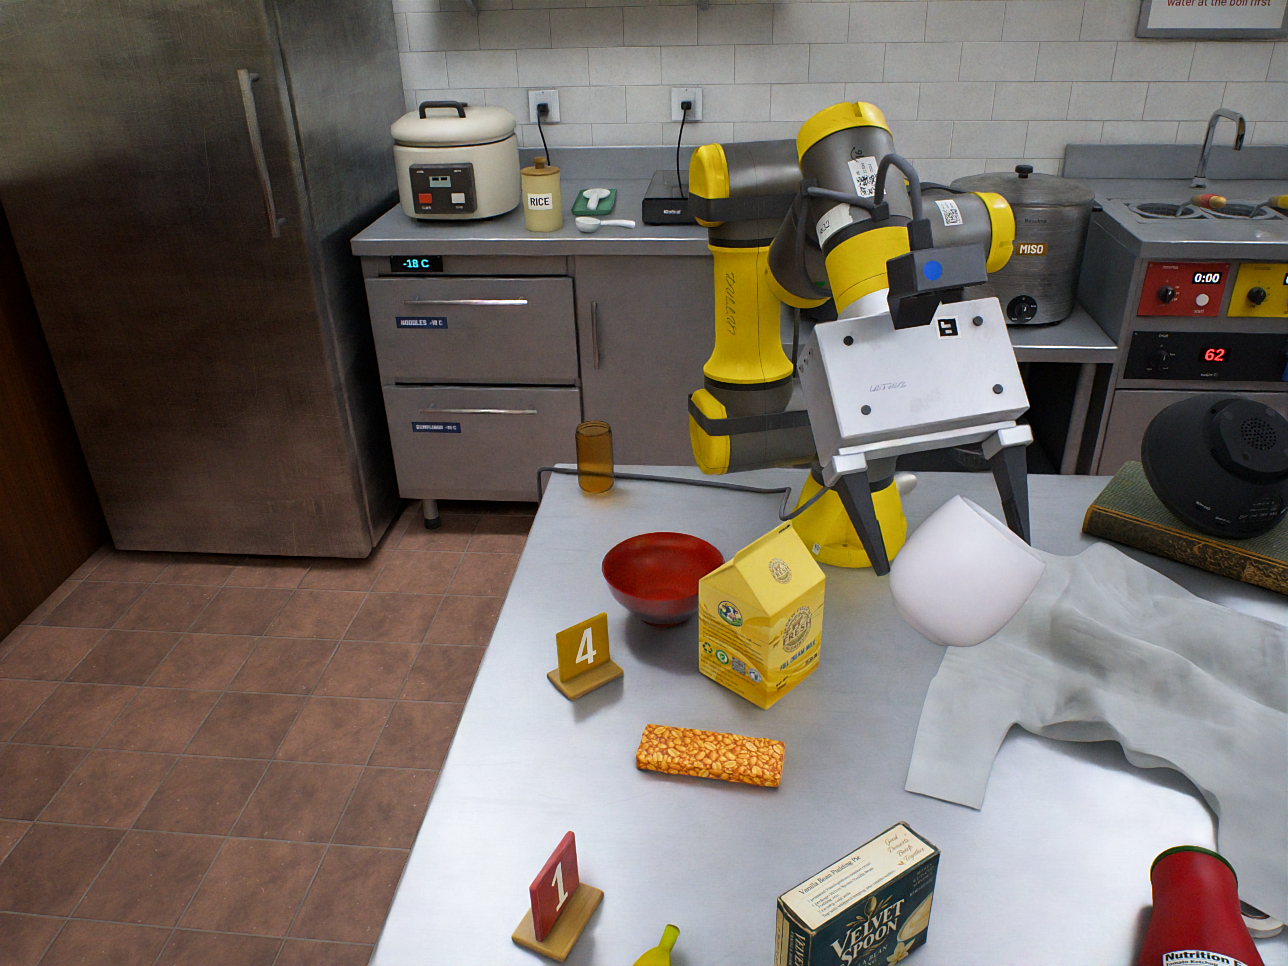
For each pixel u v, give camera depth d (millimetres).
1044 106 2633
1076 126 2649
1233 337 2242
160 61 2022
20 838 1841
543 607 1014
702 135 2759
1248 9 2455
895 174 637
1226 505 1003
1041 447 2768
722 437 972
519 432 2552
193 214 2177
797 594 843
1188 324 2242
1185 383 2310
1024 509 599
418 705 2149
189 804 1911
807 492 1079
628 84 2712
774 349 967
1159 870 662
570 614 1003
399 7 2670
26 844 1829
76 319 2332
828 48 2618
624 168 2804
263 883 1743
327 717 2122
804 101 2689
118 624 2435
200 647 2346
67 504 2615
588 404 2494
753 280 931
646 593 1011
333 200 2320
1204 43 2519
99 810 1901
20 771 1996
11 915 1690
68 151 2133
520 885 714
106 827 1863
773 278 758
